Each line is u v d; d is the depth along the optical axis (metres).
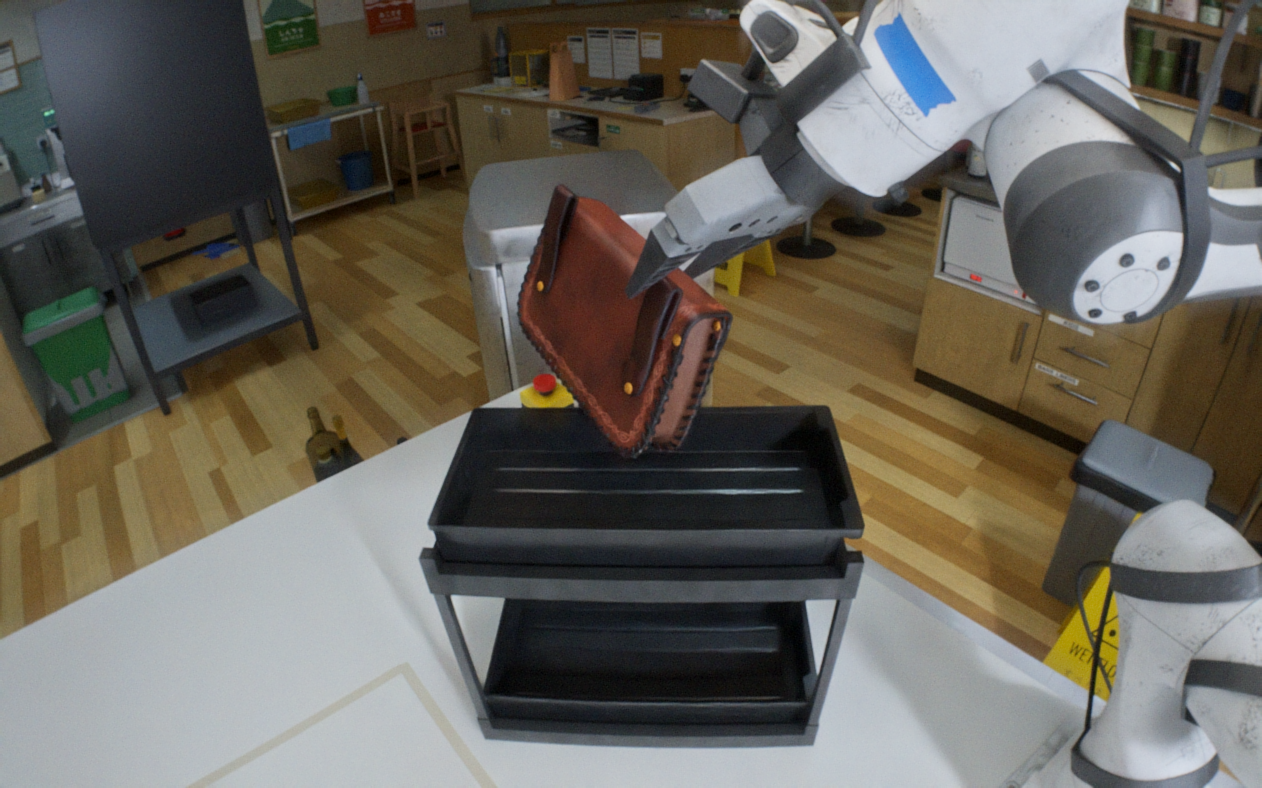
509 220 1.758
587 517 0.629
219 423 2.762
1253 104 1.624
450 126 5.334
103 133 2.196
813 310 3.395
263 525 1.008
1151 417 2.025
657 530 0.538
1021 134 0.310
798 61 0.346
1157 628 0.398
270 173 2.768
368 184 5.144
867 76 0.316
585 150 3.793
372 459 1.145
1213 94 0.245
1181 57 1.762
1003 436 2.473
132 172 2.341
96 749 0.654
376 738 0.708
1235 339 1.709
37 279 3.532
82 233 3.652
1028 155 0.302
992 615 1.787
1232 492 1.856
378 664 0.795
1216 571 0.360
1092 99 0.279
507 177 2.120
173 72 2.299
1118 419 2.127
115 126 2.220
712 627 0.816
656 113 3.383
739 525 0.610
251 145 2.658
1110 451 1.573
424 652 0.812
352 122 5.205
